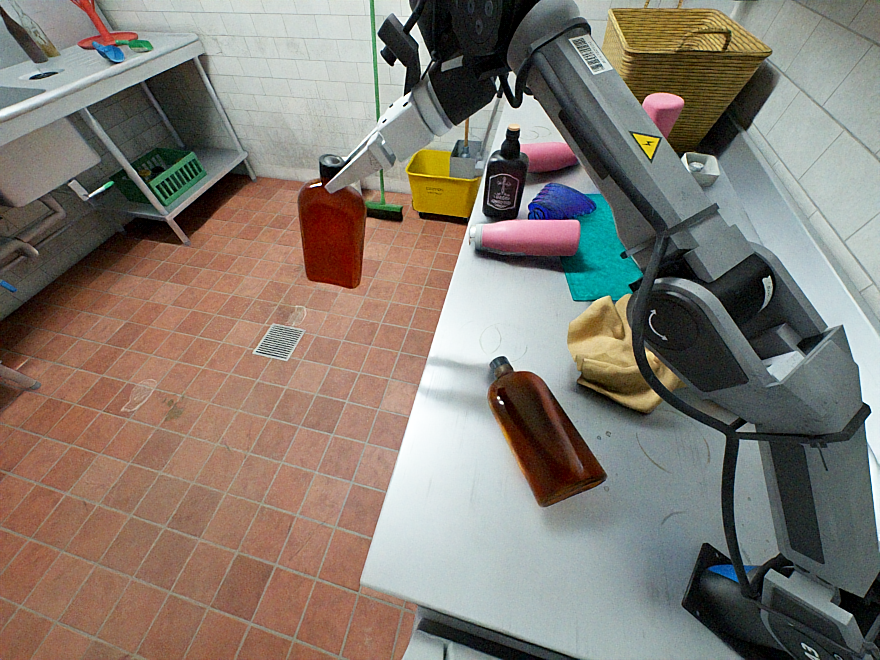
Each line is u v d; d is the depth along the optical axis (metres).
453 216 2.296
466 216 2.155
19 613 1.067
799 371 0.191
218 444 1.383
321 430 1.404
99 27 1.852
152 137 2.410
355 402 1.477
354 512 1.214
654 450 0.458
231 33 1.920
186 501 1.253
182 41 1.865
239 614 1.050
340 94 2.038
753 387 0.198
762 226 0.715
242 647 1.004
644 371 0.220
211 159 2.412
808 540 0.229
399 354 1.625
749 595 0.269
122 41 1.741
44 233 1.940
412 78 0.325
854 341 0.494
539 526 0.408
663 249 0.209
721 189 0.835
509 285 0.655
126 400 1.516
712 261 0.207
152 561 1.142
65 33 1.852
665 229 0.208
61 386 1.571
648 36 1.069
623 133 0.219
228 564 1.131
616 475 0.440
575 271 0.668
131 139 2.283
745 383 0.200
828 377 0.188
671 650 0.339
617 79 0.231
